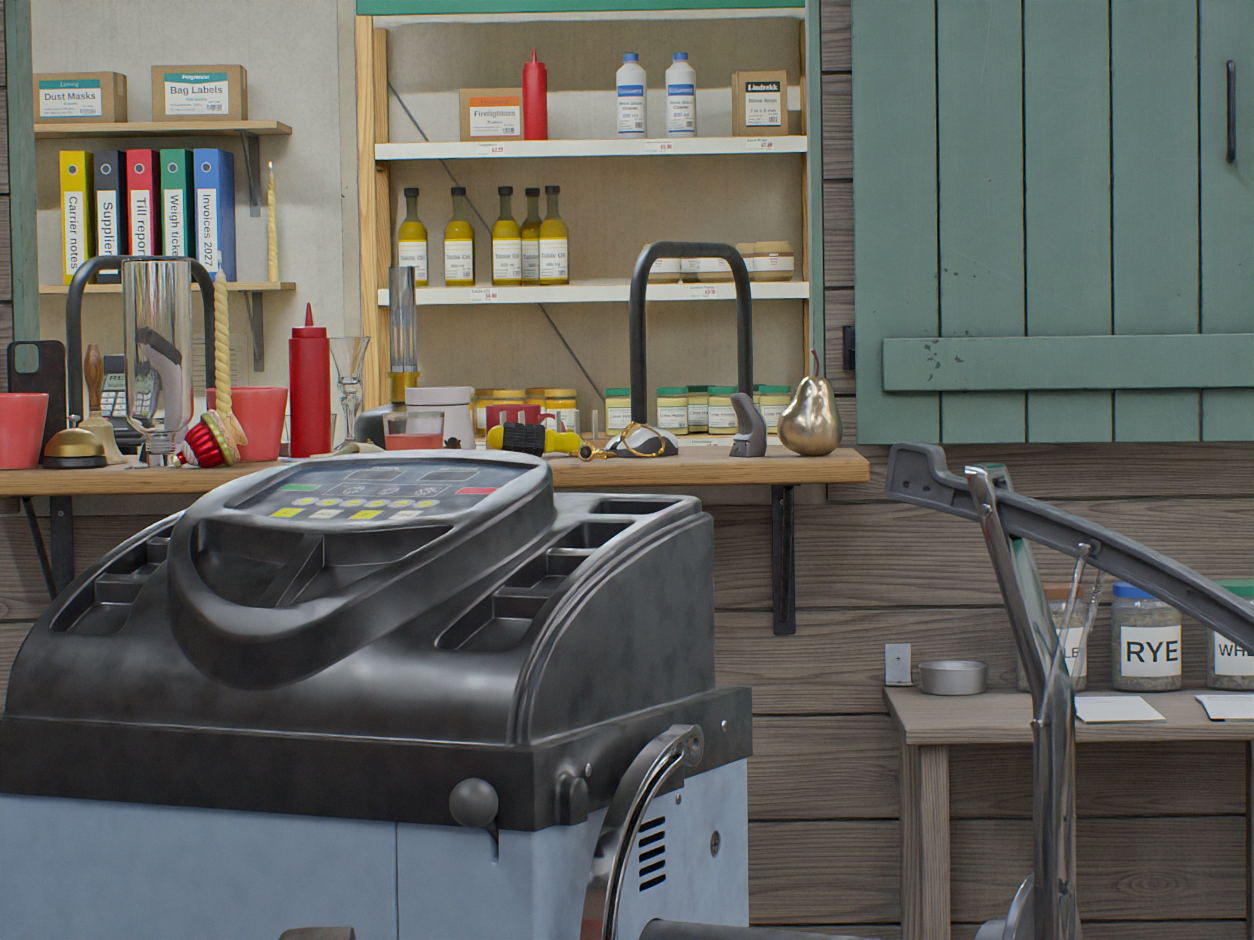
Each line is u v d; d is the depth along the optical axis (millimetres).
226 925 2353
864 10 3947
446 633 2324
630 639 2401
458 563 2366
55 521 4066
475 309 6944
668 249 5298
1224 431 3906
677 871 2450
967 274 3946
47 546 4075
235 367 6961
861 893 4081
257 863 2337
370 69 6558
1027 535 2240
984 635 4058
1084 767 4066
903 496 2282
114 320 6962
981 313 3946
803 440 3818
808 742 4071
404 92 6918
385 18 6909
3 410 3823
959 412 3959
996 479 2277
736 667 4067
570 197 6925
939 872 3675
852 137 4022
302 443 3964
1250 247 3887
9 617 4082
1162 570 2203
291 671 2335
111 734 2385
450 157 6560
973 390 3939
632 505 2578
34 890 2433
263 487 2578
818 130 4024
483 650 2321
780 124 6640
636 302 5203
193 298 6955
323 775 2299
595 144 6553
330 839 2306
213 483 3764
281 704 2331
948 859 3675
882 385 3973
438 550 2357
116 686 2402
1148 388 3903
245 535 2469
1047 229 3926
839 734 4069
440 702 2272
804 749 4071
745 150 6547
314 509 2500
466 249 6656
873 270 3965
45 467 3844
